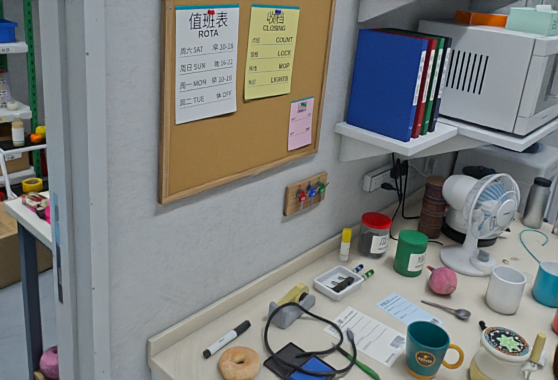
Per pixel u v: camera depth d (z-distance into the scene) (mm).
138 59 850
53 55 807
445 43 1292
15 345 2119
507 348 1019
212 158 1032
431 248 1587
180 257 1056
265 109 1115
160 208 977
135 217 937
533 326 1268
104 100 810
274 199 1249
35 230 1489
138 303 1002
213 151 1029
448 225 1674
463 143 1491
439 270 1346
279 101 1143
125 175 895
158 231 990
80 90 794
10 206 1591
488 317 1285
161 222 989
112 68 818
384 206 1739
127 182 902
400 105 1253
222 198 1104
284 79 1134
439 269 1350
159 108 910
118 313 970
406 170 1657
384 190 1704
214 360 1062
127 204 916
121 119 857
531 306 1347
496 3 1762
